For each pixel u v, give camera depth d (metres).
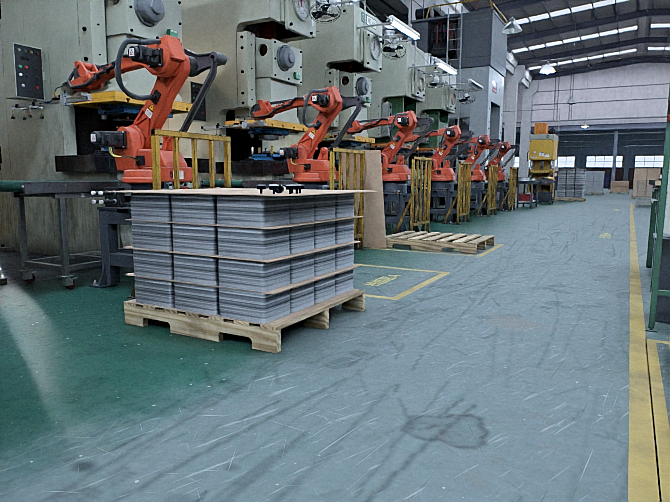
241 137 8.460
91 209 5.355
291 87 7.716
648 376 2.310
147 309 3.010
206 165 6.110
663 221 2.952
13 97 5.195
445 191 10.102
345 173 6.446
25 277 4.232
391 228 9.003
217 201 2.680
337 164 9.523
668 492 1.448
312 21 7.759
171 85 3.939
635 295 3.934
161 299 2.959
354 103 6.060
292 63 7.356
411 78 11.297
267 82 7.296
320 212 3.026
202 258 2.775
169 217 2.869
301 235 2.863
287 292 2.789
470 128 16.621
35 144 5.675
